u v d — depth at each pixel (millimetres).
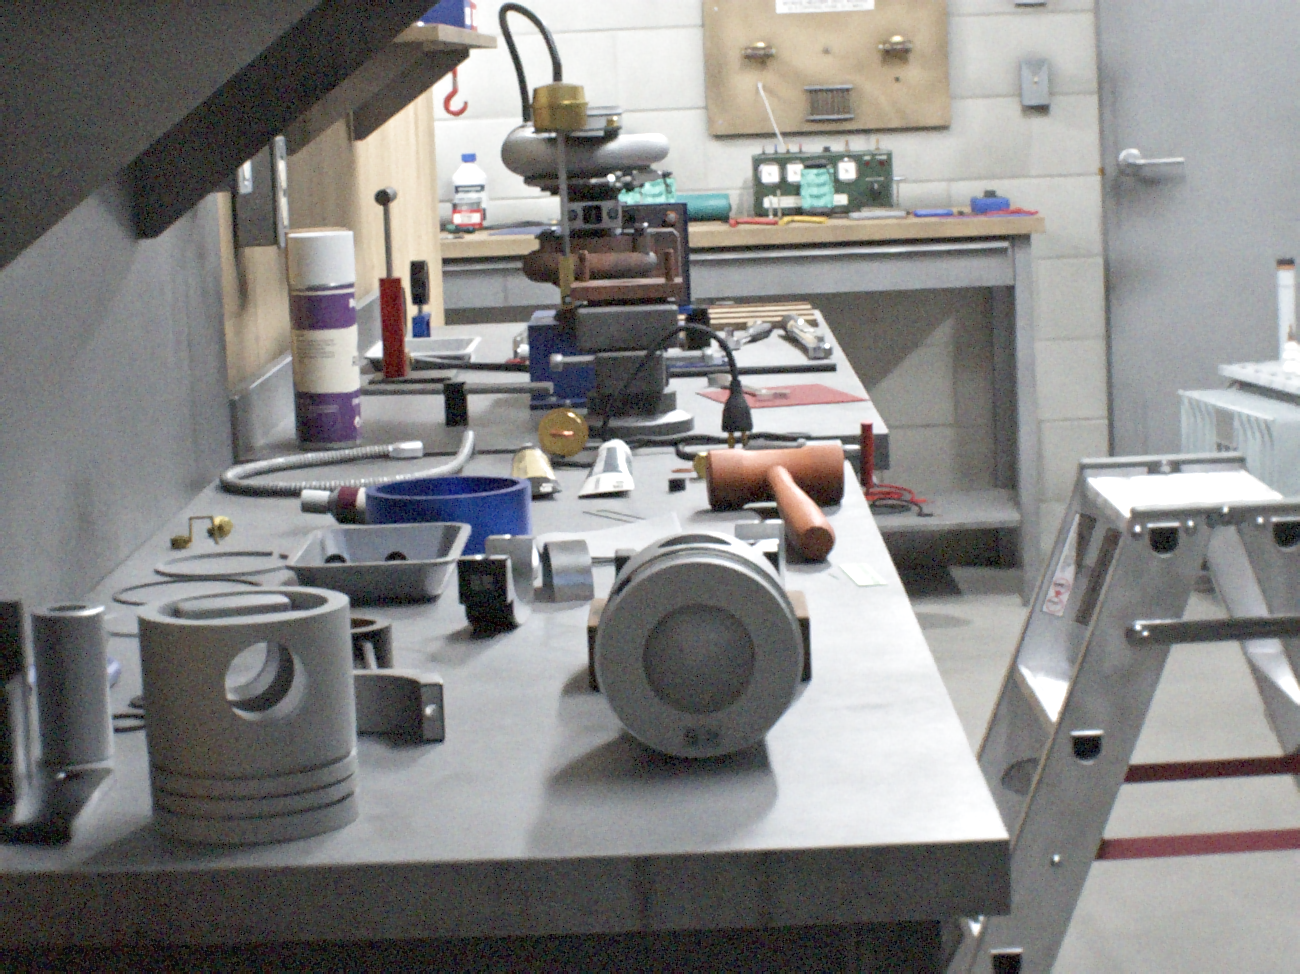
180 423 2581
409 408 3300
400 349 3528
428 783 1519
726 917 1365
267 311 3302
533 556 1990
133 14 1754
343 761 1436
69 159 1764
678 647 1544
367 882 1368
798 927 1395
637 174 3215
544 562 2097
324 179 3873
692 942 1397
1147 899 4415
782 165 7215
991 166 7395
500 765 1552
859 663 1776
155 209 2416
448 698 1729
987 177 7399
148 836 1429
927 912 1362
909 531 6905
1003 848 1358
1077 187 7394
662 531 2276
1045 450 7463
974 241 6781
